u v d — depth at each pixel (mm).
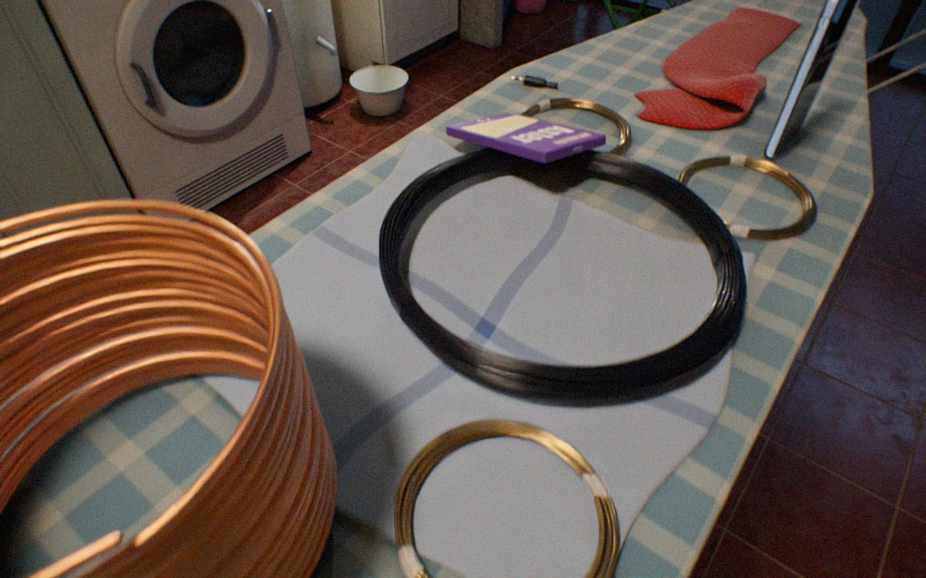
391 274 396
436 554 292
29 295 284
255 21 1667
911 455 1291
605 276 429
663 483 319
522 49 2713
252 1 1632
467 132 508
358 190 502
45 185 1447
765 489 1235
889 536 1169
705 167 524
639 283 424
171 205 269
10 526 302
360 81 2318
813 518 1192
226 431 341
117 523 303
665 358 346
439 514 306
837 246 453
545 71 656
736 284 391
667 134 565
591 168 503
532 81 624
